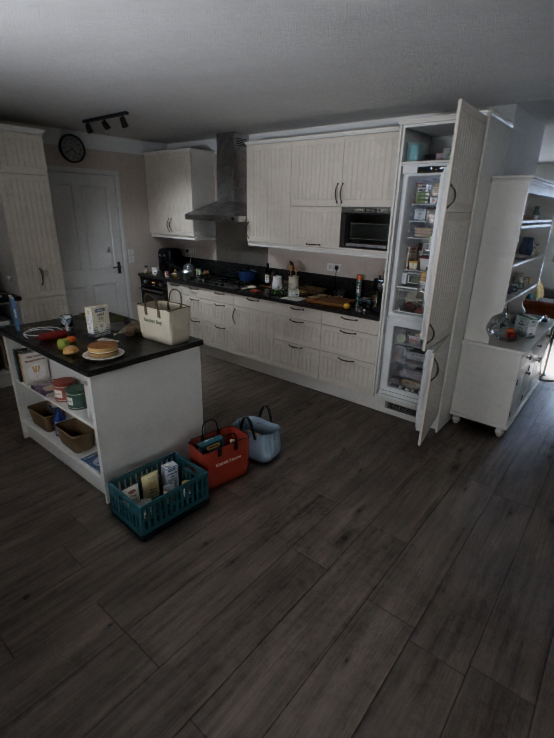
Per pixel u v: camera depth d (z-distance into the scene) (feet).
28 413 11.196
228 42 7.043
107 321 9.946
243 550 7.794
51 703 5.346
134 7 5.867
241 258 17.729
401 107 11.227
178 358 9.459
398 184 11.029
